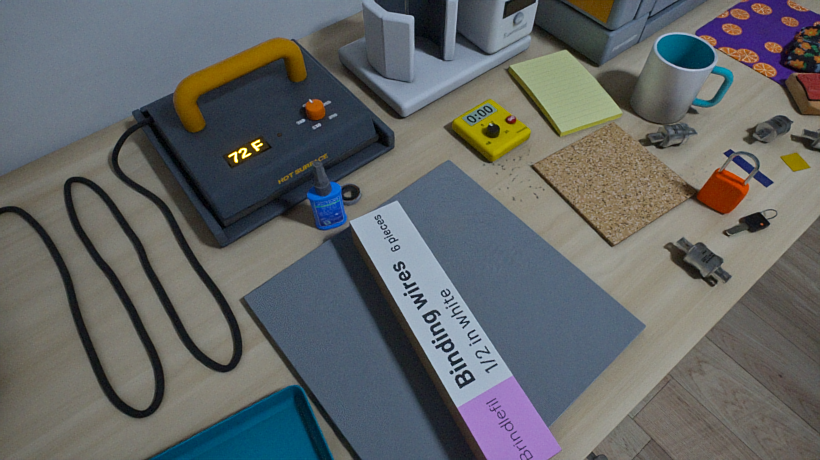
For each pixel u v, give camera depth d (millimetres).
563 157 669
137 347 530
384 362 507
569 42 795
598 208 621
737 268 579
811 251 1633
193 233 611
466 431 443
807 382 1392
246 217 609
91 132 717
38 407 495
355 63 746
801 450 1294
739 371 1413
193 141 613
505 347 515
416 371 502
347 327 529
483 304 543
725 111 725
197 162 594
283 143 610
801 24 840
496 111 696
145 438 479
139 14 654
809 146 686
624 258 588
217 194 569
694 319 544
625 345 516
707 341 1463
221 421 463
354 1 860
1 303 559
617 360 519
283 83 672
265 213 613
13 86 615
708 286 566
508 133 672
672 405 1361
